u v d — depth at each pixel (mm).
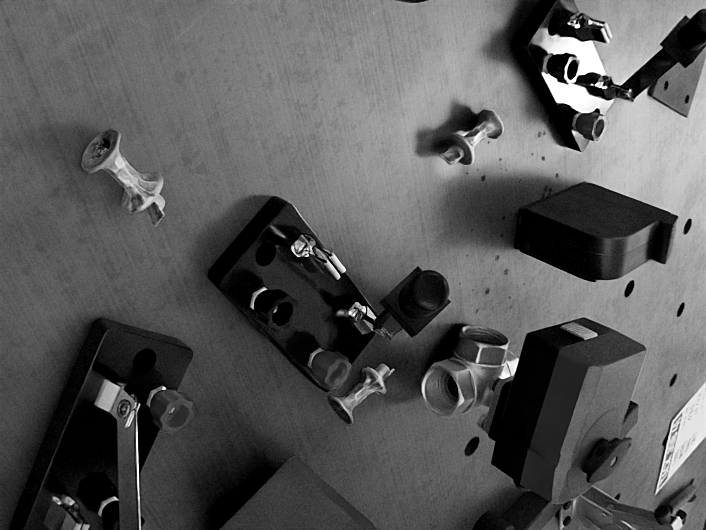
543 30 436
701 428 981
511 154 475
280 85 344
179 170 326
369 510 512
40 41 267
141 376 336
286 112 352
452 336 501
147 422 348
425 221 443
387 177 410
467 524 615
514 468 447
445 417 482
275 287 370
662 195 641
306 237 369
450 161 419
